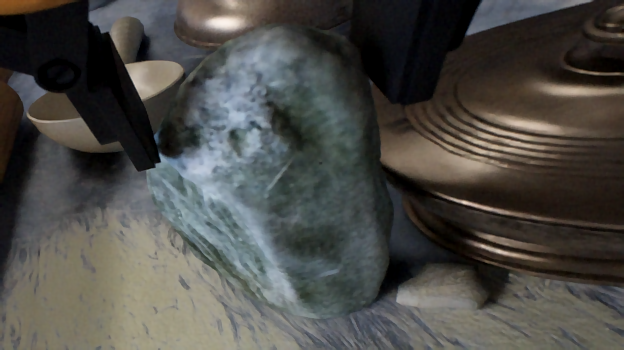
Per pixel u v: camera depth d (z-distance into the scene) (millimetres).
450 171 159
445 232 206
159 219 273
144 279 244
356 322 196
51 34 99
